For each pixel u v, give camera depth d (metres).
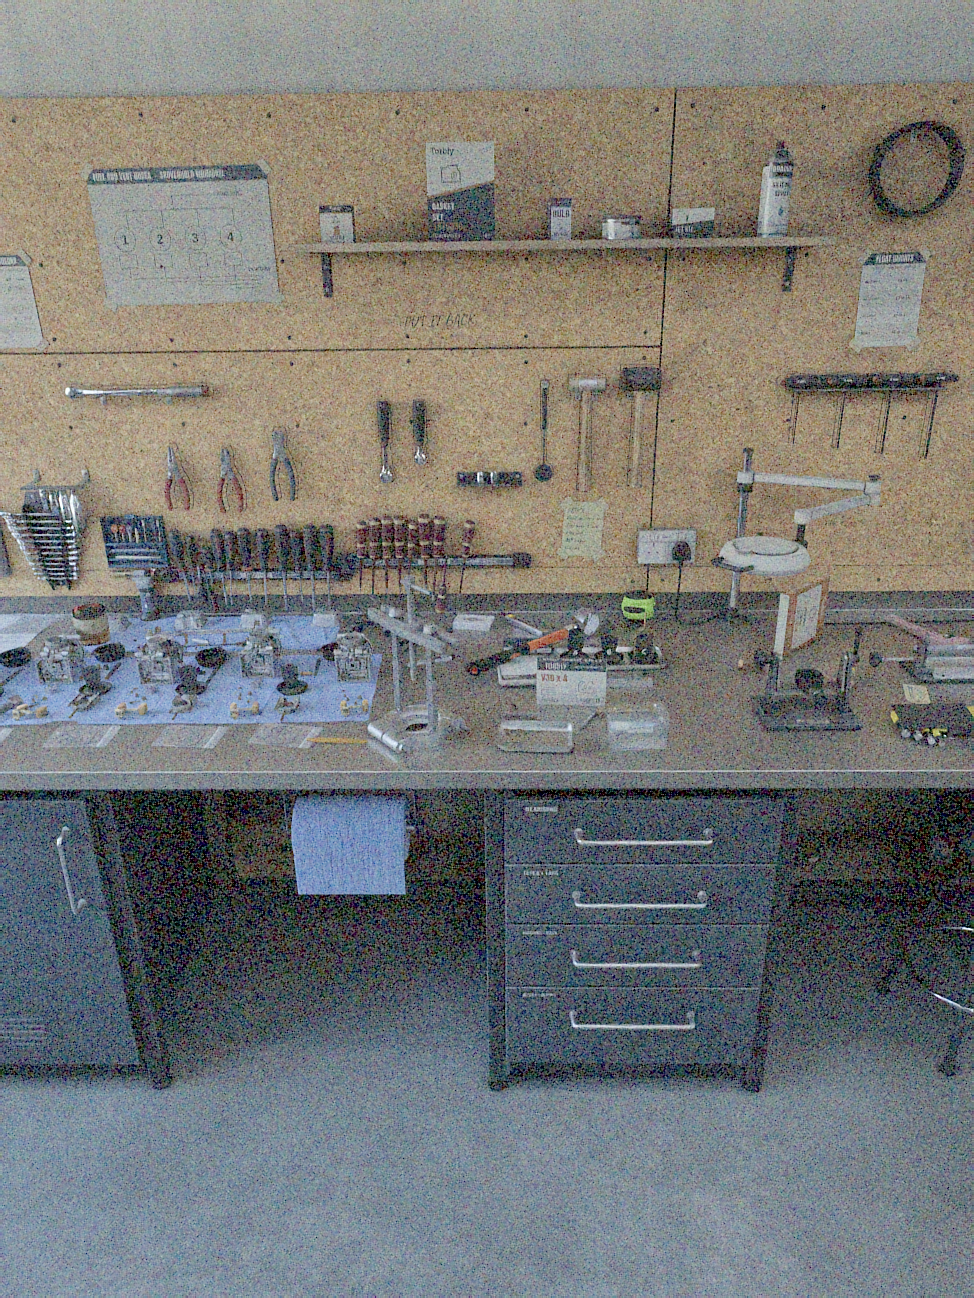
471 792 2.819
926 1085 2.179
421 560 2.474
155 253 2.207
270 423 2.360
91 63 2.089
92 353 2.311
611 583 2.512
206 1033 2.352
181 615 2.477
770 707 1.939
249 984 2.509
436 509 2.441
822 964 2.553
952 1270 1.783
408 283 2.225
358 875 1.925
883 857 2.701
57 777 1.797
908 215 2.094
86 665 2.263
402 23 2.050
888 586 2.503
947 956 2.575
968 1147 2.027
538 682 2.015
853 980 2.495
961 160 2.045
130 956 2.039
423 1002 2.441
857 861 2.685
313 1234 1.865
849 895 2.580
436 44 2.064
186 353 2.297
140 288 2.238
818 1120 2.095
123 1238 1.862
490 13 2.040
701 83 2.085
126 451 2.394
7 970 2.032
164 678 2.148
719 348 2.271
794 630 2.260
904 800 2.805
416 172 2.132
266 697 2.085
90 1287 1.774
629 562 2.489
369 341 2.279
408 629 1.800
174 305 2.253
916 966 2.541
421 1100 2.157
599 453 2.376
